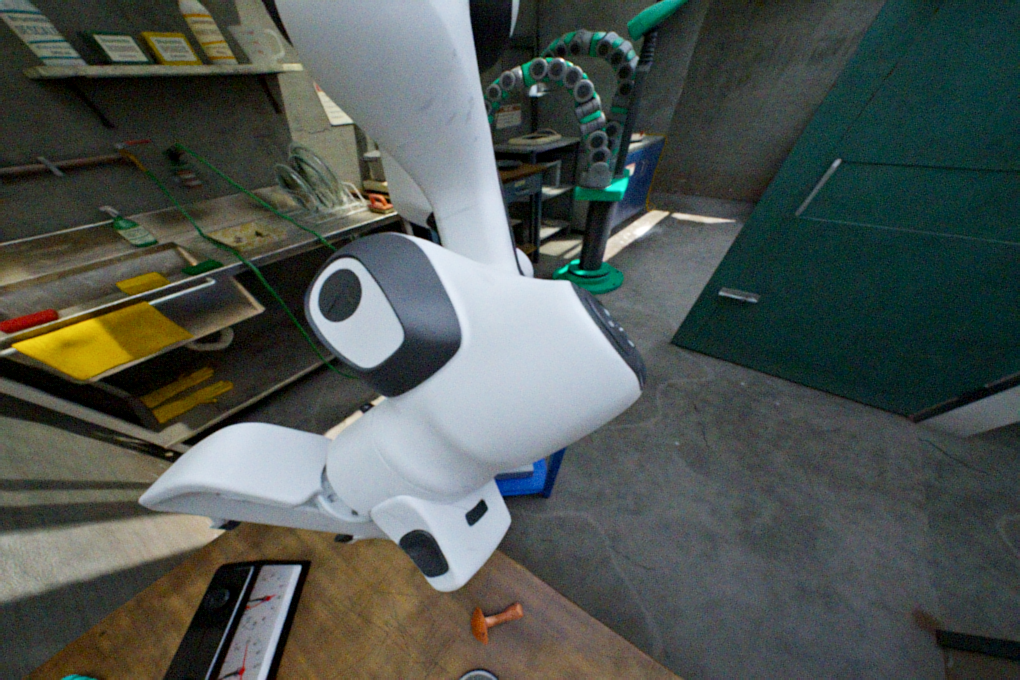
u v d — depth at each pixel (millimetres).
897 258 1051
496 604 366
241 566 334
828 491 1192
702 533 1101
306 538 428
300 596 378
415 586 382
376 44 169
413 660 333
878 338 1251
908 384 1313
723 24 2909
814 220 1097
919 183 912
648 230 3216
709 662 861
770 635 897
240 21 1173
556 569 1037
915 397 1338
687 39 2454
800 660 857
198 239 1285
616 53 1467
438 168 239
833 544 1061
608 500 1198
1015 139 777
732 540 1081
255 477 171
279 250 1160
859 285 1160
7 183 991
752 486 1217
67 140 1031
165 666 337
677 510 1162
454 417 132
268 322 1820
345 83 188
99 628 364
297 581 380
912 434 1359
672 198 3992
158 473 1218
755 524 1116
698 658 868
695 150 3698
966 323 1074
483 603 367
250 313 1255
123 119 1091
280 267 1716
